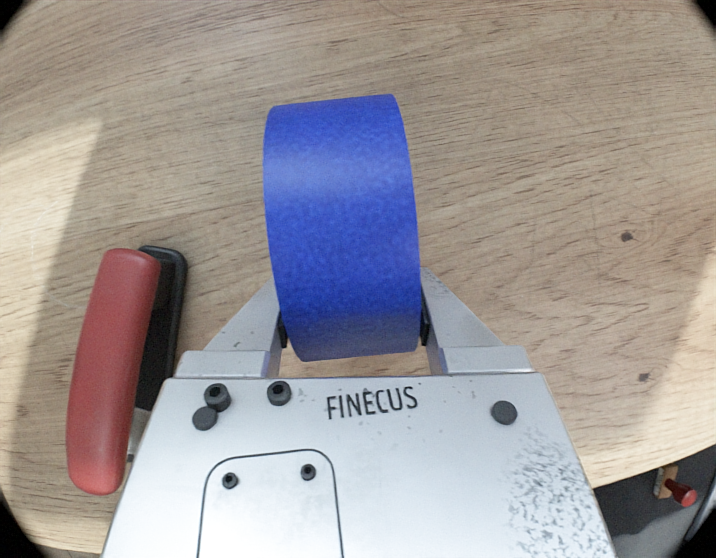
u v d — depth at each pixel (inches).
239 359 4.41
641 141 9.20
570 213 9.24
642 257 9.25
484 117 9.22
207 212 9.30
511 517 2.72
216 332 9.35
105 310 7.40
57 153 9.31
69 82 9.27
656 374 9.30
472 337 4.83
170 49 9.24
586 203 9.24
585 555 2.44
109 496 9.46
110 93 9.27
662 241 9.24
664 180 9.21
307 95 9.24
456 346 4.70
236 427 3.35
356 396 3.61
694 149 9.19
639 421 9.32
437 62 9.20
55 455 9.45
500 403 3.47
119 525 2.61
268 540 2.61
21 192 9.33
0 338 9.40
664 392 9.30
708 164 9.19
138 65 9.25
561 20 9.16
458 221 9.27
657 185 9.21
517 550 2.52
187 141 9.28
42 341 9.39
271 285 5.75
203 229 9.31
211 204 9.30
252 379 3.78
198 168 9.29
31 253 9.36
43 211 9.33
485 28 9.18
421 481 2.97
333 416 3.45
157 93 9.26
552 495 2.83
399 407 3.51
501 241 9.27
